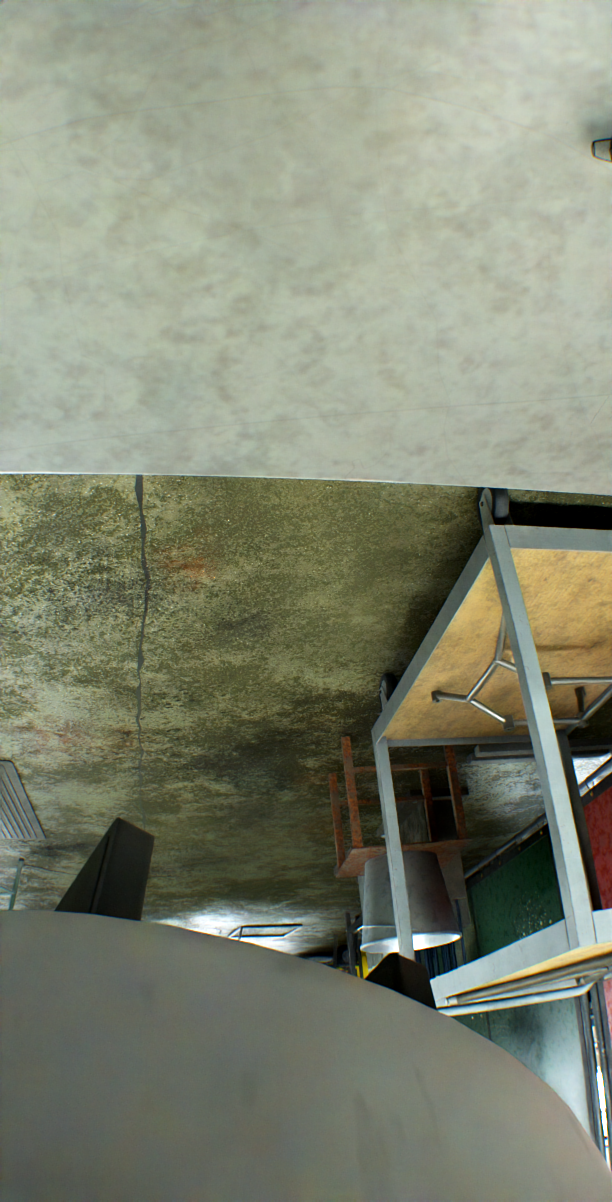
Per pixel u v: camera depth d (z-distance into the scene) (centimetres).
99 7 8.9
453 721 215.8
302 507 162.4
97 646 201.8
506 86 10.4
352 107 10.7
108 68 9.8
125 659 208.4
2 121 10.3
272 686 227.3
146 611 189.8
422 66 10.1
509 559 144.7
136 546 168.8
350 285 13.7
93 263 12.8
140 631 197.4
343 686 230.8
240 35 9.5
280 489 157.2
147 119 10.6
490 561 147.4
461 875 300.3
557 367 15.5
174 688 224.0
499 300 14.1
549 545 147.8
